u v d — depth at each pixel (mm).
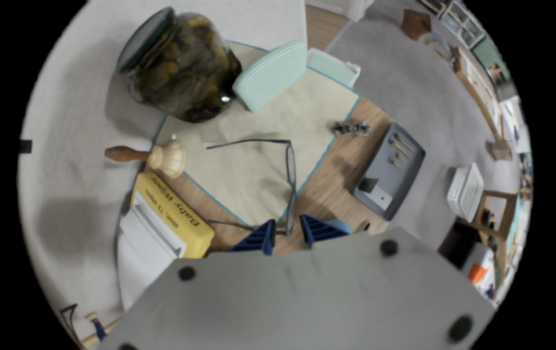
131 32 105
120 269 240
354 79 523
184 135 289
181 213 252
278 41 466
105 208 251
